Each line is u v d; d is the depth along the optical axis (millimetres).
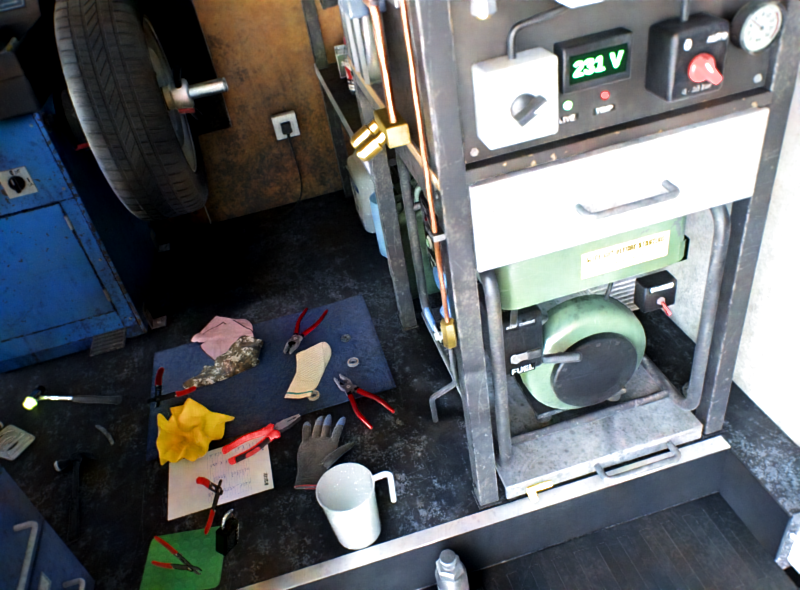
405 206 1575
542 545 1398
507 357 1205
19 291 1791
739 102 936
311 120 2375
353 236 2265
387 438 1522
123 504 1492
